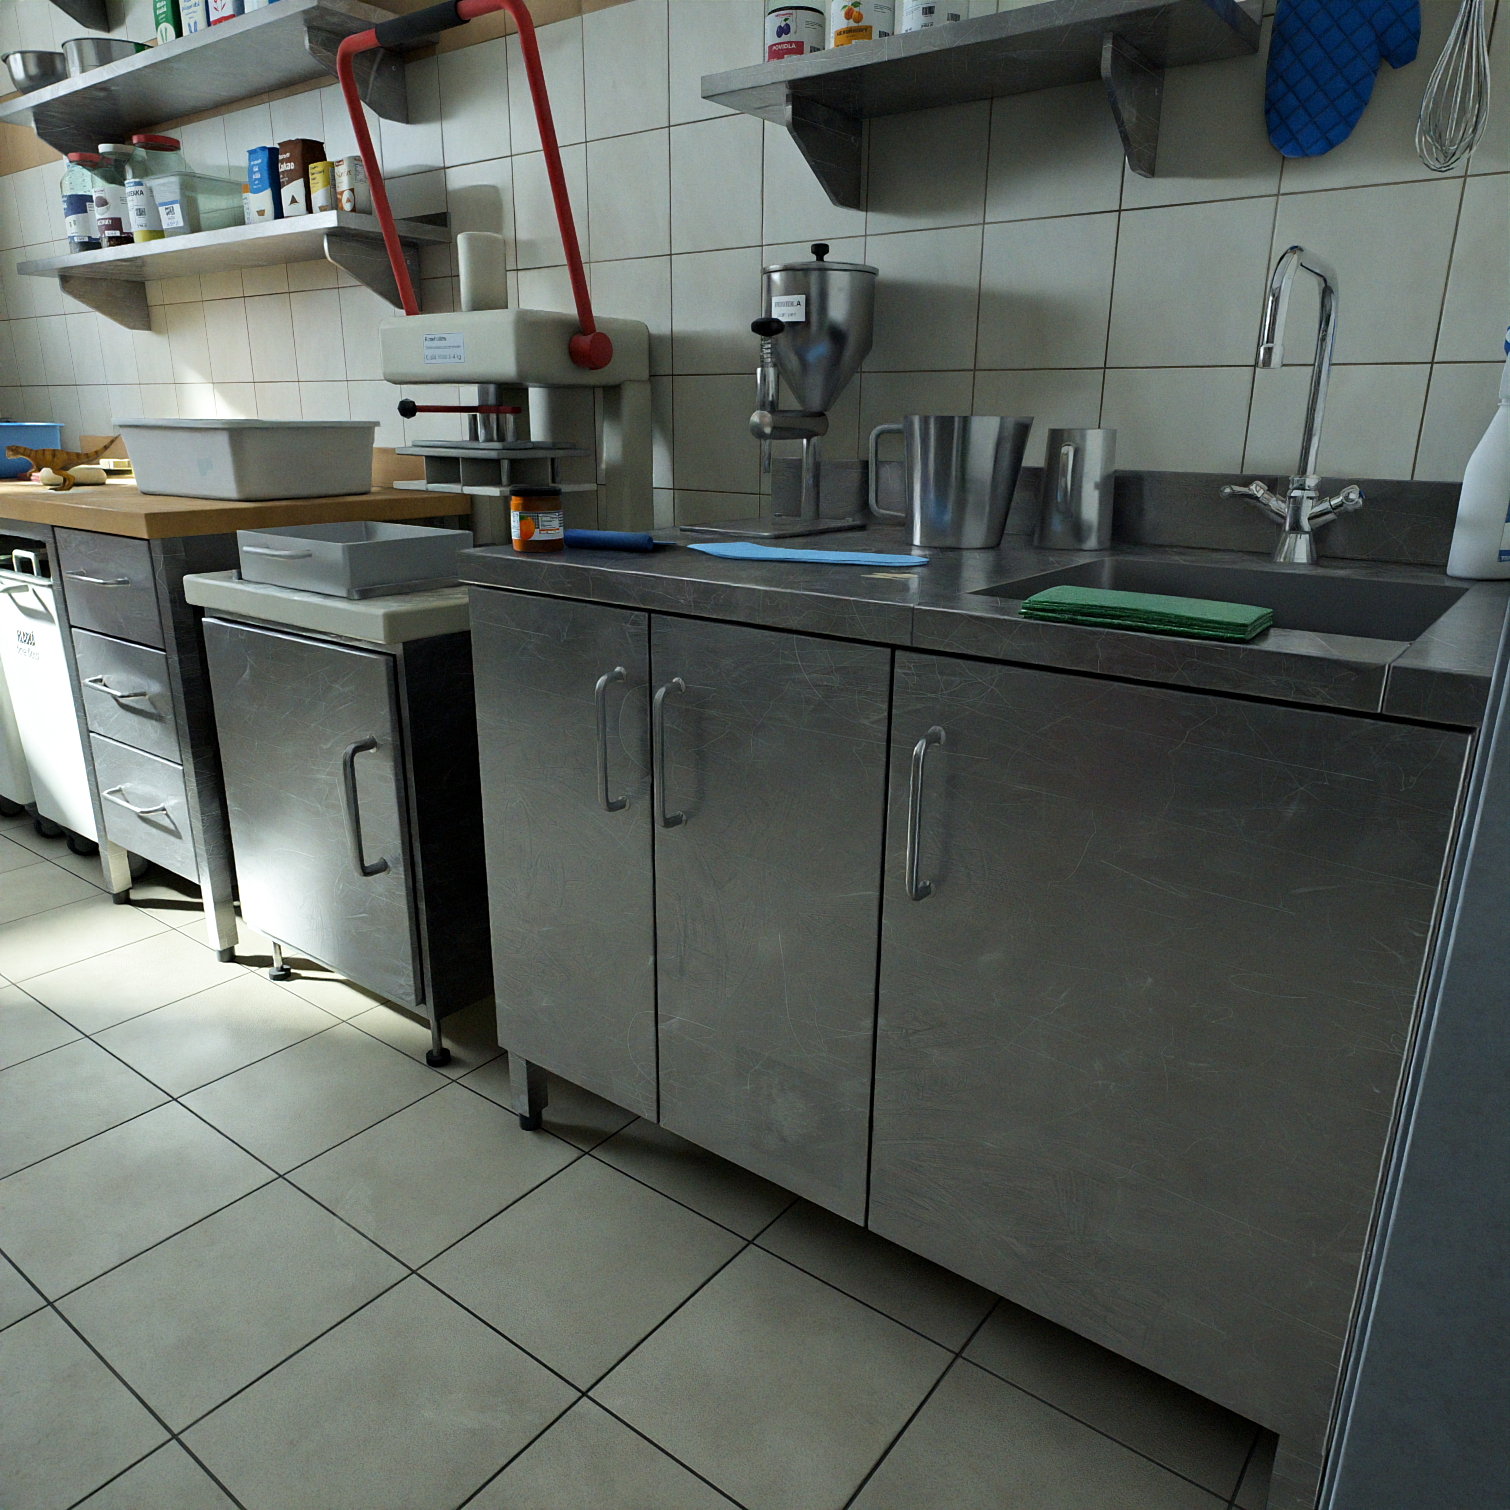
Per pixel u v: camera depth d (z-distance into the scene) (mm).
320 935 1932
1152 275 1525
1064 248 1587
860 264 1648
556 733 1417
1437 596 1228
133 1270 1420
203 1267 1426
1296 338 1439
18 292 3551
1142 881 990
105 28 2893
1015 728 1030
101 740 2304
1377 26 1280
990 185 1629
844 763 1157
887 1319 1354
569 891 1474
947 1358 1299
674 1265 1437
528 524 1409
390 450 2552
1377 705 839
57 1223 1500
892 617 1074
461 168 2261
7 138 3364
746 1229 1501
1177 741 943
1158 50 1384
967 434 1448
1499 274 1300
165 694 2084
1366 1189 934
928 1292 1396
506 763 1492
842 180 1708
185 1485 1137
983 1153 1164
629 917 1414
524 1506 1119
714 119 1883
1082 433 1460
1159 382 1552
